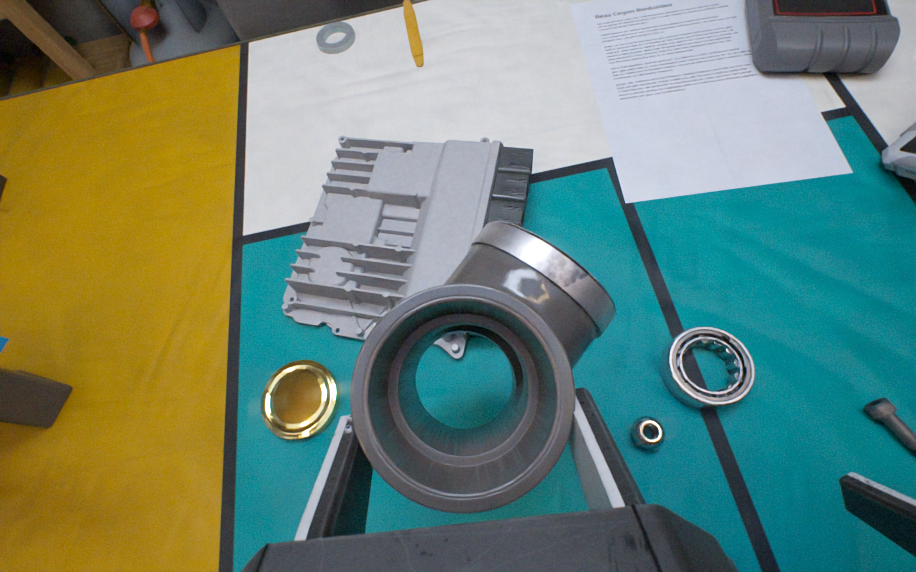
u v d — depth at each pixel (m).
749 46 0.499
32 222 0.528
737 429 0.351
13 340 0.467
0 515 0.396
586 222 0.439
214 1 1.393
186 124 0.561
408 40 0.571
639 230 0.428
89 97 0.604
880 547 0.312
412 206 0.452
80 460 0.407
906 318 0.368
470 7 0.581
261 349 0.428
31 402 0.402
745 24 0.512
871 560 0.309
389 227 0.455
